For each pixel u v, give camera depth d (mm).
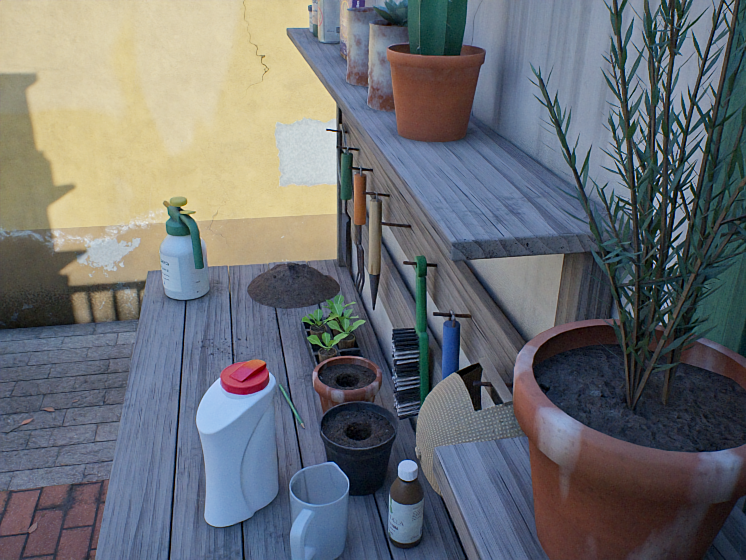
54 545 2293
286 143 3403
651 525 387
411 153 844
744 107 379
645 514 383
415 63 843
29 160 3216
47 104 3133
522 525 479
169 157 3327
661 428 401
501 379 849
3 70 3044
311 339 1651
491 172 781
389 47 898
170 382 1626
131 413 1520
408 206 1329
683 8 314
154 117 3241
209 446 1172
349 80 1225
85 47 3067
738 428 404
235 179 3429
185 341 1789
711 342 459
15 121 3137
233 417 1156
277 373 1666
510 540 467
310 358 1724
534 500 458
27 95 3102
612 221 327
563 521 422
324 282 2042
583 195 381
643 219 408
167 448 1419
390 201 1475
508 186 739
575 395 432
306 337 1759
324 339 1664
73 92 3132
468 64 847
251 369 1204
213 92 3243
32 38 3014
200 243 1887
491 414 811
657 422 407
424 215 685
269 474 1262
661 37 381
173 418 1506
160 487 1319
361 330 1852
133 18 3056
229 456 1182
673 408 416
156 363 1696
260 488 1252
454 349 1021
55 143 3206
